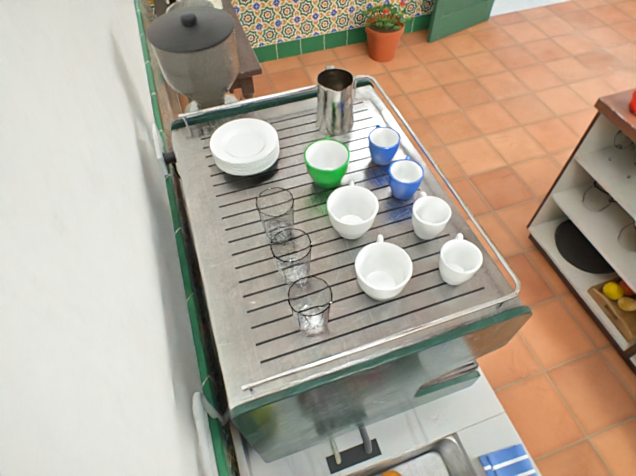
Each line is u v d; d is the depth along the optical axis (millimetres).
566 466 1702
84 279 408
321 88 807
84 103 585
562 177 1953
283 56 3421
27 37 440
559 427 1788
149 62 1507
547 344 2002
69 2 663
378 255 662
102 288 449
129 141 826
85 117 570
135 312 542
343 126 867
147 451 441
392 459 959
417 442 937
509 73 3275
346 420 802
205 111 884
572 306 2115
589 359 1957
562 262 2127
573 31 3624
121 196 641
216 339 629
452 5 3370
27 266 309
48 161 403
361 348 578
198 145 869
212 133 890
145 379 504
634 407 1830
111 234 536
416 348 603
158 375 562
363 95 959
